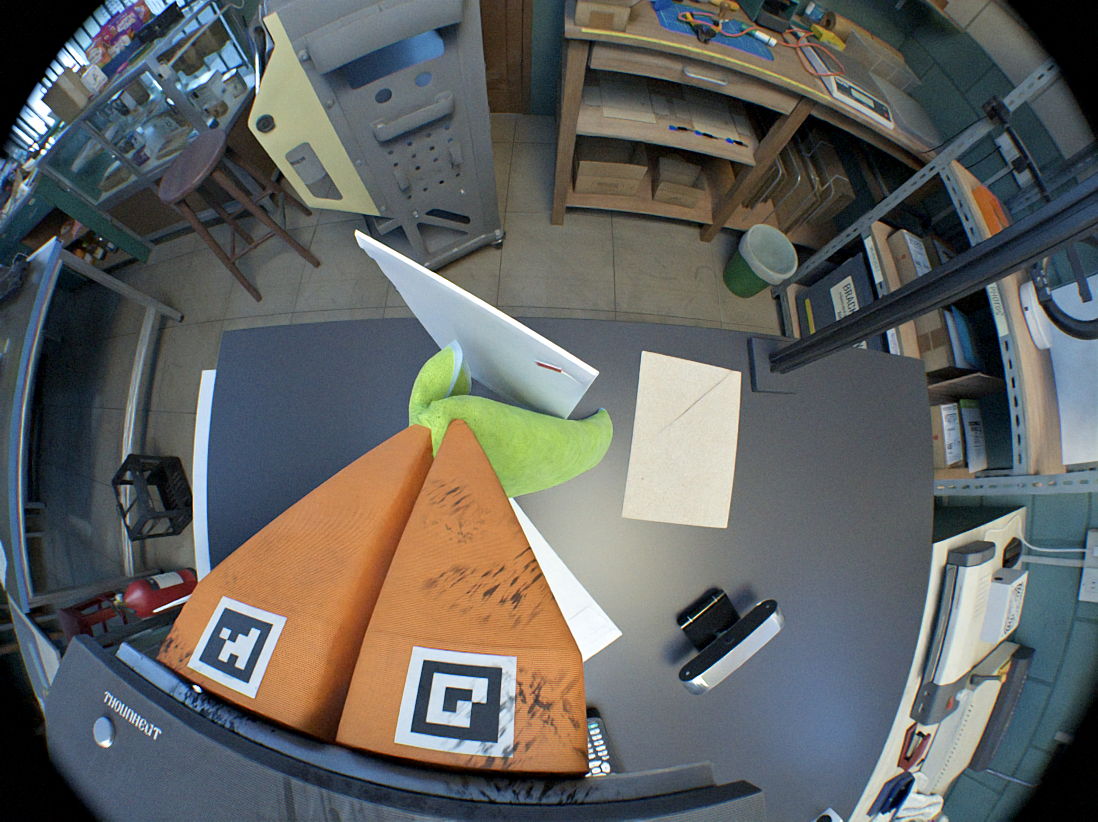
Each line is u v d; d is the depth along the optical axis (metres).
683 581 0.348
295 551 0.070
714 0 0.574
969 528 0.458
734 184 1.026
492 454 0.169
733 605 0.347
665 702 0.327
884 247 0.752
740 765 0.315
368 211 0.779
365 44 0.352
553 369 0.154
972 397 0.686
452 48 0.477
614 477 0.359
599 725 0.301
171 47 0.439
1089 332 0.158
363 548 0.075
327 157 0.565
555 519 0.350
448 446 0.118
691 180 1.188
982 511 0.581
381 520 0.085
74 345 1.089
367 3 0.308
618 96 0.882
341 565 0.069
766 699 0.331
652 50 0.567
